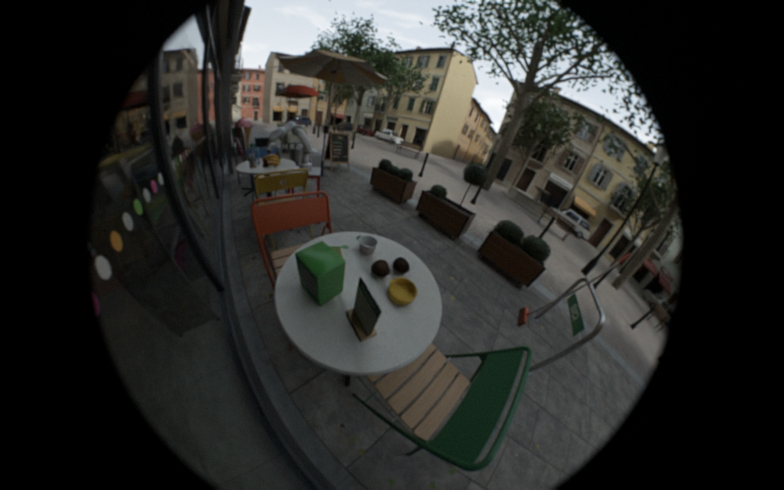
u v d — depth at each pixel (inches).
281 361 31.57
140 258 12.82
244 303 39.23
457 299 61.35
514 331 52.98
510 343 48.37
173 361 18.71
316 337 14.91
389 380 21.03
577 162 346.12
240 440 14.74
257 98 1182.85
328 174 143.10
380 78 93.57
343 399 28.99
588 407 23.46
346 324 16.91
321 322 16.32
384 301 20.50
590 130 146.16
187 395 15.54
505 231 75.05
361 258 25.72
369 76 95.22
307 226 75.44
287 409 23.81
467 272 76.61
